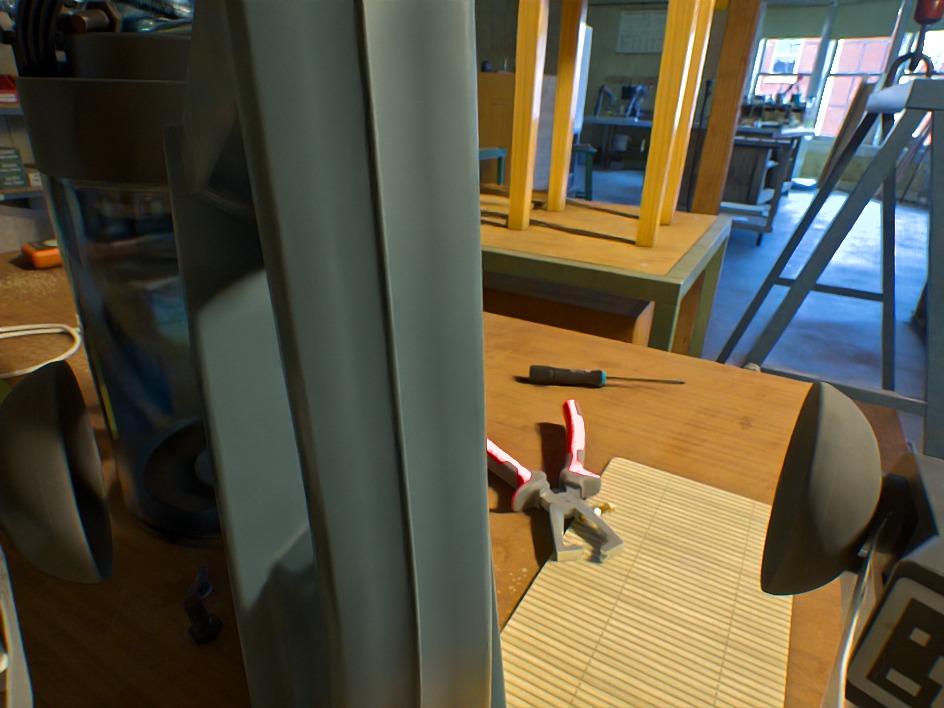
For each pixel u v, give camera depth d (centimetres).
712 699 25.1
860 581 8.2
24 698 6.3
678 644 27.6
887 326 184.2
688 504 37.5
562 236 91.1
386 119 7.4
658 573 31.8
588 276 74.8
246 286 12.5
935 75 718.1
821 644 28.3
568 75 101.2
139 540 33.1
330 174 7.3
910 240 511.6
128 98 22.8
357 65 7.2
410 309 8.0
